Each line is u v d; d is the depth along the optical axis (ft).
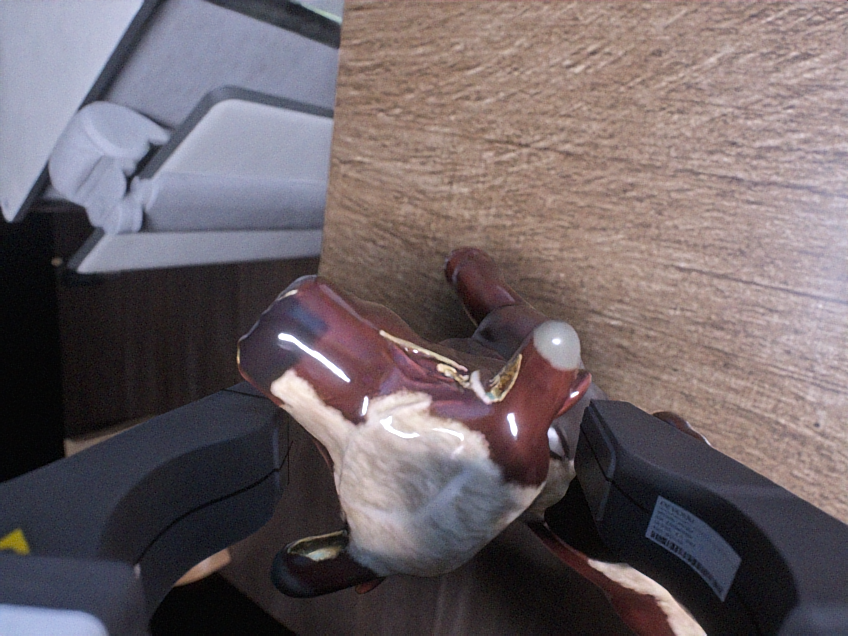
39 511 0.219
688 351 0.986
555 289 1.114
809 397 0.888
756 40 0.860
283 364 0.287
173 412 0.311
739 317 0.931
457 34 1.156
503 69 1.109
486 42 1.122
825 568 0.224
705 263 0.950
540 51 1.061
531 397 0.285
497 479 0.286
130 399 7.669
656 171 0.974
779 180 0.870
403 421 0.290
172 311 6.715
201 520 0.292
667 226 0.976
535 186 1.107
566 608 4.168
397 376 0.302
